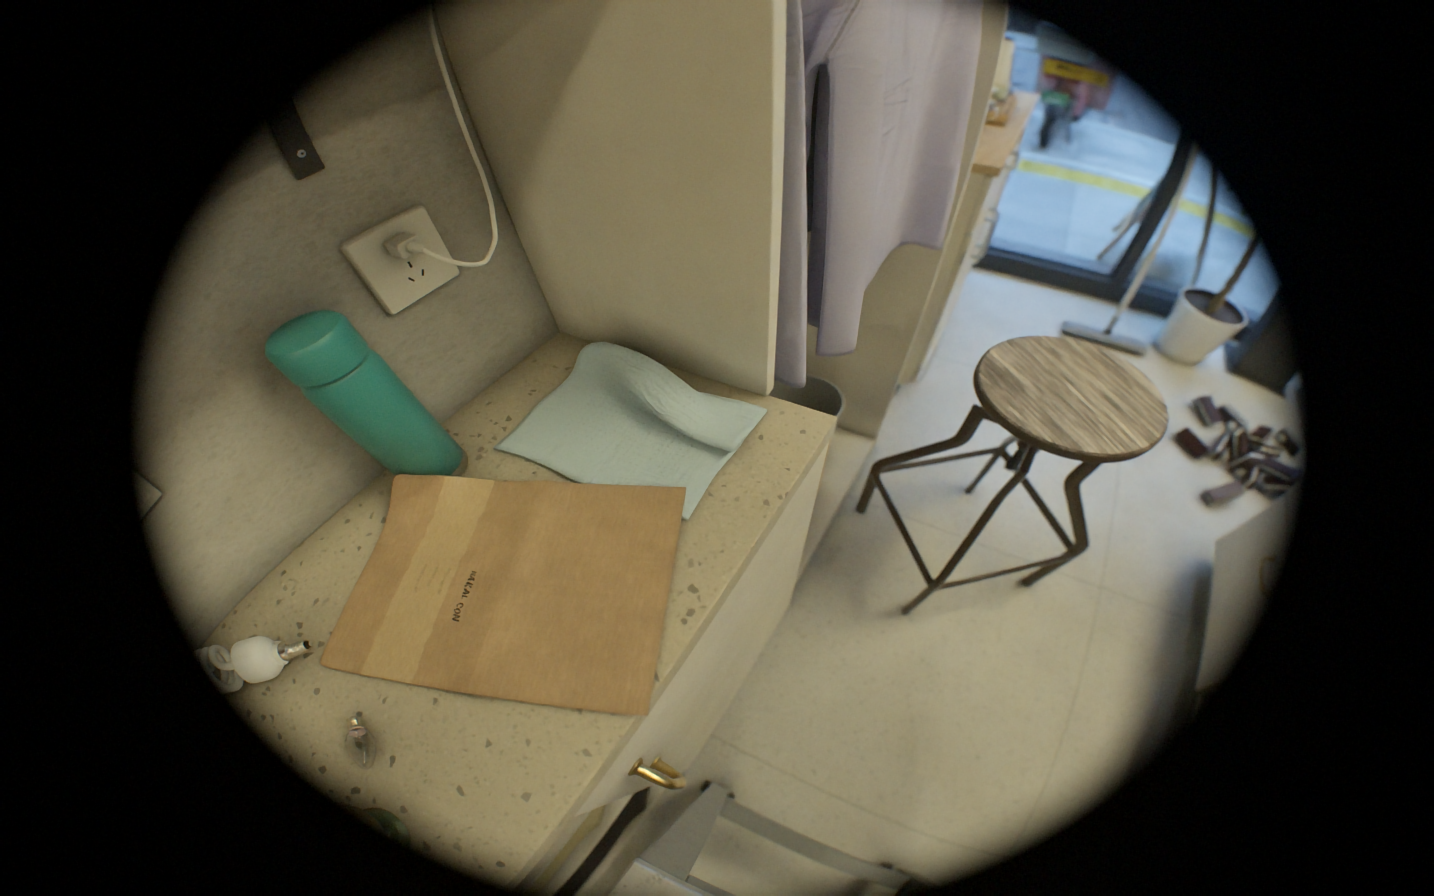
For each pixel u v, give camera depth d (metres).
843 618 1.215
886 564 1.306
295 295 0.362
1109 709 1.005
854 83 0.359
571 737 0.332
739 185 0.354
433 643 0.377
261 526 0.408
